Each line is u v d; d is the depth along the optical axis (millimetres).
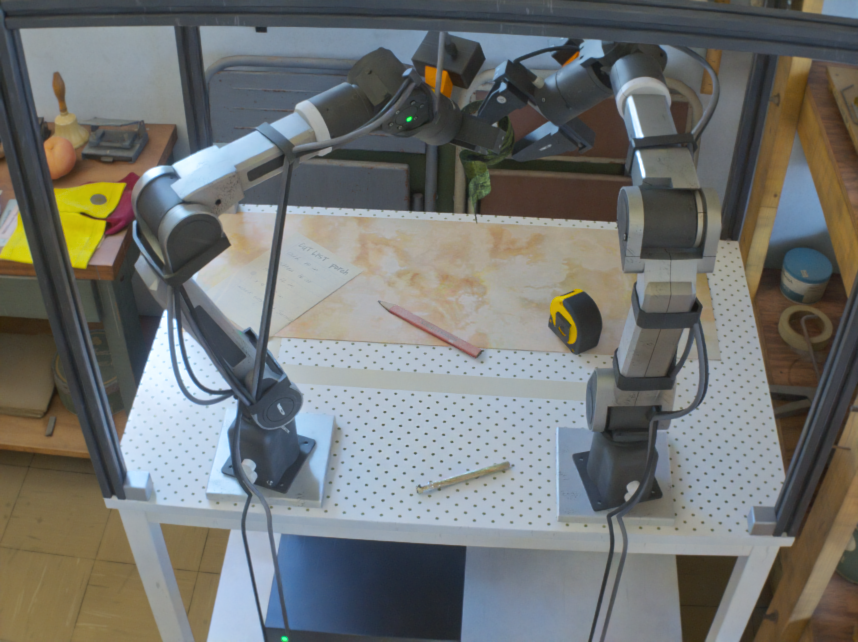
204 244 1070
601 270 1669
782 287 2269
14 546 2293
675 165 1076
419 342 1552
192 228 1050
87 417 1246
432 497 1359
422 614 1767
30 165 1002
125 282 2028
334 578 1815
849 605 1716
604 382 1235
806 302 2246
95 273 1919
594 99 1266
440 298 1619
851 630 1680
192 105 1630
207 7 890
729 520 1333
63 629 2147
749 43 872
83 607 2189
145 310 2597
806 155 1925
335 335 1560
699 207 1055
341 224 1741
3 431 2325
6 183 2082
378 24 886
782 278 2260
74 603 2195
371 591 1798
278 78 2062
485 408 1467
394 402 1473
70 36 2101
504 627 1924
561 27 877
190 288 1120
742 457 1406
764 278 2311
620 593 1976
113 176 2095
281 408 1275
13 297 1971
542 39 2040
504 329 1573
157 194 1071
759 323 2232
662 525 1325
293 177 2151
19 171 1009
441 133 1228
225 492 1340
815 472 1226
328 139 1103
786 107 1965
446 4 870
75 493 2407
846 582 1749
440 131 1223
